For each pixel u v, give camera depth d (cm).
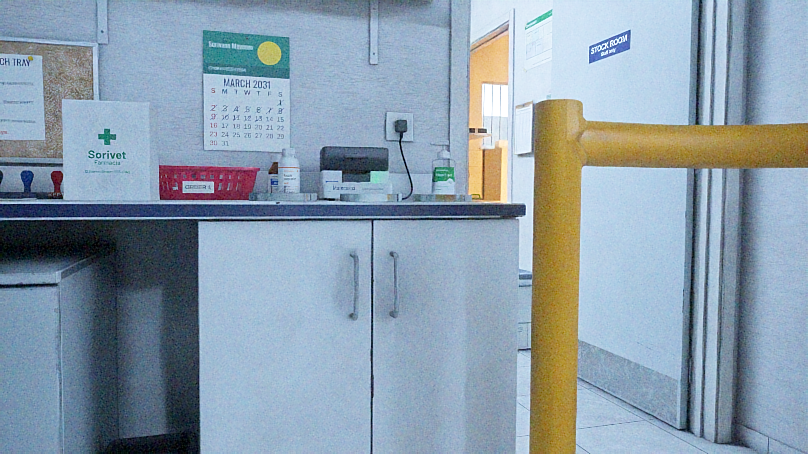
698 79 236.1
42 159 146.9
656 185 239.4
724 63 211.6
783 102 200.3
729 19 210.6
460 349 121.6
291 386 111.5
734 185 213.3
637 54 249.8
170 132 157.0
